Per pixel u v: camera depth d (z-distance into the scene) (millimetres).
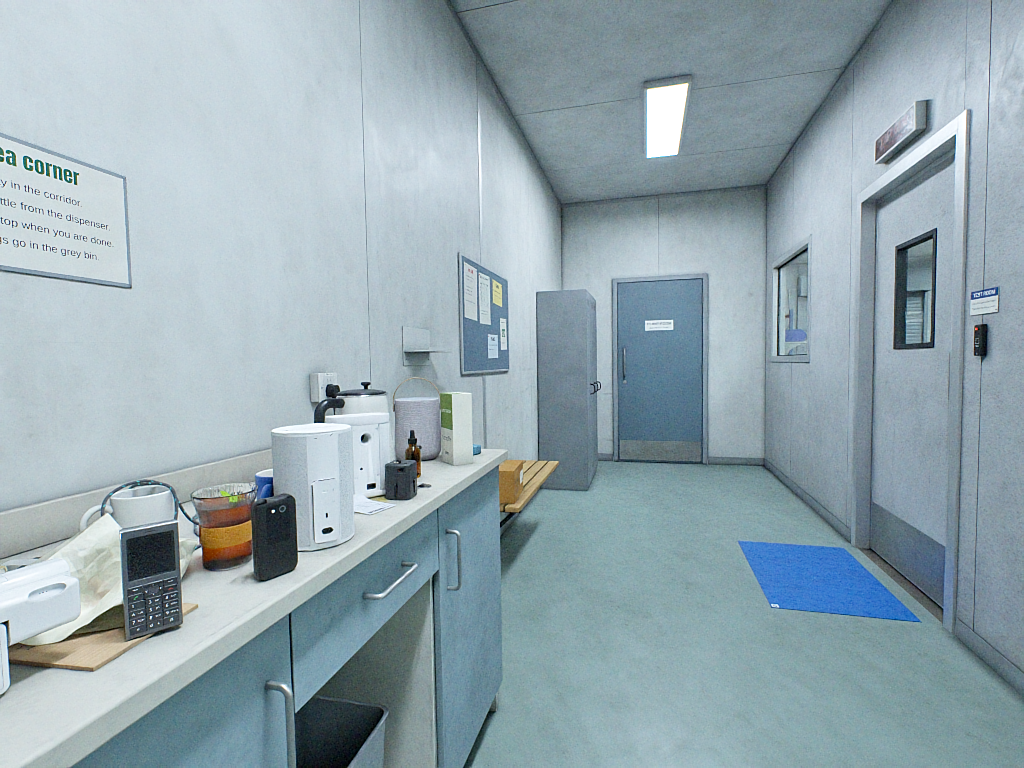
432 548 1134
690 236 5523
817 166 3741
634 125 3923
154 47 1013
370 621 879
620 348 5745
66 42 859
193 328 1099
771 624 2196
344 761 1114
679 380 5599
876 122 2783
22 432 797
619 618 2270
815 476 3813
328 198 1569
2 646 437
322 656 748
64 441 854
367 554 814
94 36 903
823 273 3625
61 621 474
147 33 999
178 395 1063
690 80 3233
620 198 5683
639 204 5642
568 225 5856
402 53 2050
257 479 866
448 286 2520
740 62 3111
